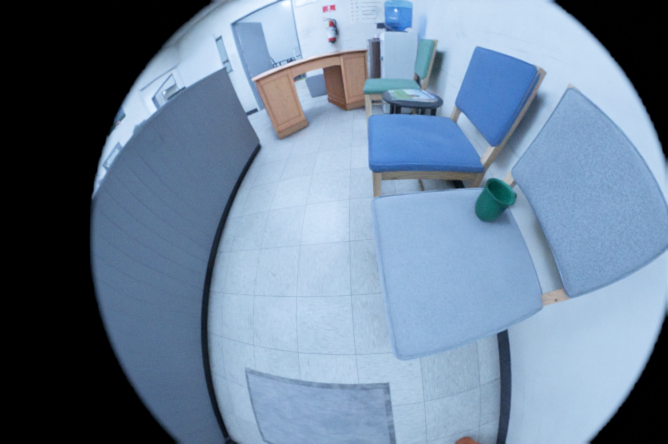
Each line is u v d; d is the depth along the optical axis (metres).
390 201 0.477
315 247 0.938
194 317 0.572
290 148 1.405
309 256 0.914
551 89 0.222
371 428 0.489
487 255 0.399
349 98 1.615
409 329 0.329
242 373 0.575
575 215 0.226
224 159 0.942
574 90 0.114
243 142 1.148
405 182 1.146
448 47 0.628
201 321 0.635
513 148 0.519
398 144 0.587
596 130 0.110
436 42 0.601
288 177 1.209
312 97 2.134
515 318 0.323
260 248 0.937
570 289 0.239
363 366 0.663
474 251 0.404
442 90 0.953
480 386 0.574
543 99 0.277
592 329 0.188
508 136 0.424
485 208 0.391
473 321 0.323
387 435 0.466
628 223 0.085
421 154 0.565
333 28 1.137
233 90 0.781
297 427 0.454
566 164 0.224
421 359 0.673
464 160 0.565
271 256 0.913
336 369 0.651
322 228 0.992
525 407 0.324
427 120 0.700
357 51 1.118
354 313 0.781
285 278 0.855
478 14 0.232
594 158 0.143
